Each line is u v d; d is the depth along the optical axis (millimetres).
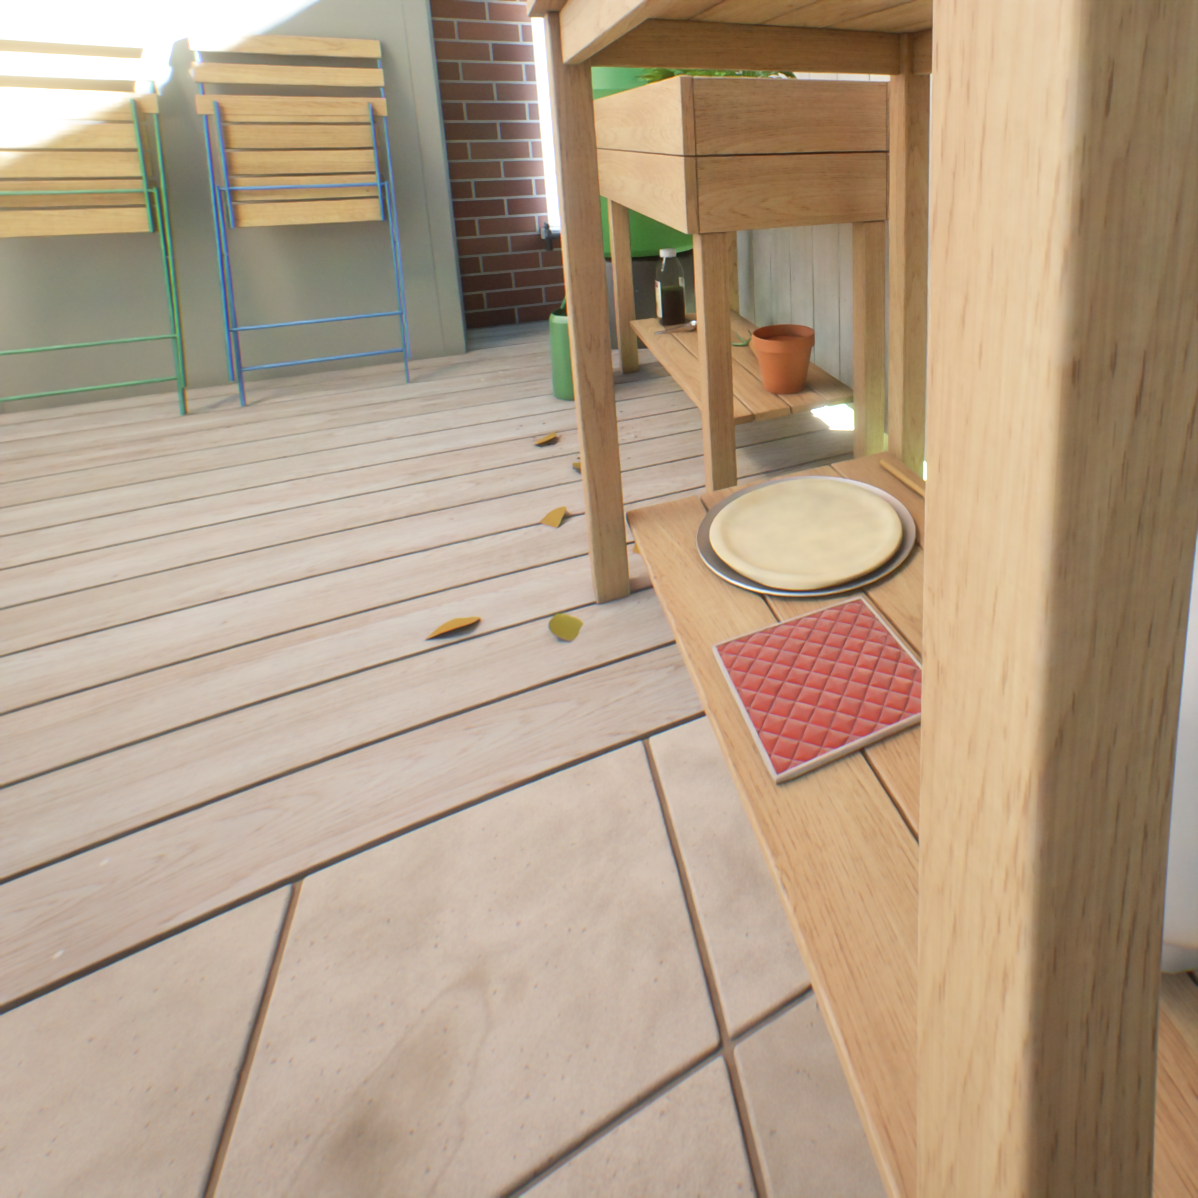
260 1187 509
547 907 656
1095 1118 194
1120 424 153
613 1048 561
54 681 952
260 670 950
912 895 544
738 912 648
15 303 1833
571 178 947
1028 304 149
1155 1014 200
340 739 839
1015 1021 179
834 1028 470
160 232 1803
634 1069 549
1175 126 145
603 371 1010
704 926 638
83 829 755
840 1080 541
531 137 2574
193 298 1976
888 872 560
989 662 174
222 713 888
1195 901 425
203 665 964
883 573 927
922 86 1164
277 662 963
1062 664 158
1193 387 162
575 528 1276
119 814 767
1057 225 139
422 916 653
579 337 987
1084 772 169
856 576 917
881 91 1322
